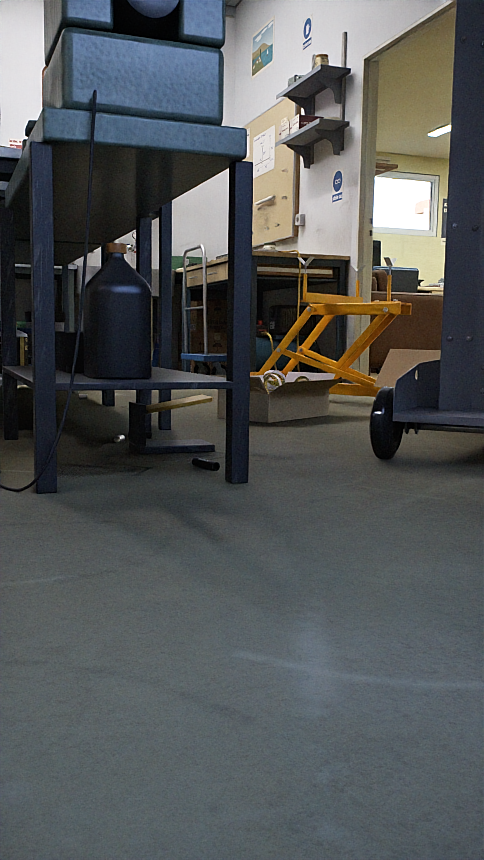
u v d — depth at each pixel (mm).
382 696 694
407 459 2069
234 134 1581
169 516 1376
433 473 1857
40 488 1553
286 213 5561
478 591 989
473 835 501
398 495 1590
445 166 7333
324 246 5133
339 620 880
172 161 1631
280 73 5703
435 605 934
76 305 6345
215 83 1576
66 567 1066
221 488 1637
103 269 1709
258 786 552
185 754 593
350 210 4797
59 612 893
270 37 5848
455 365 2084
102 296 1664
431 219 7367
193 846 486
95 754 592
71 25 1483
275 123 5694
